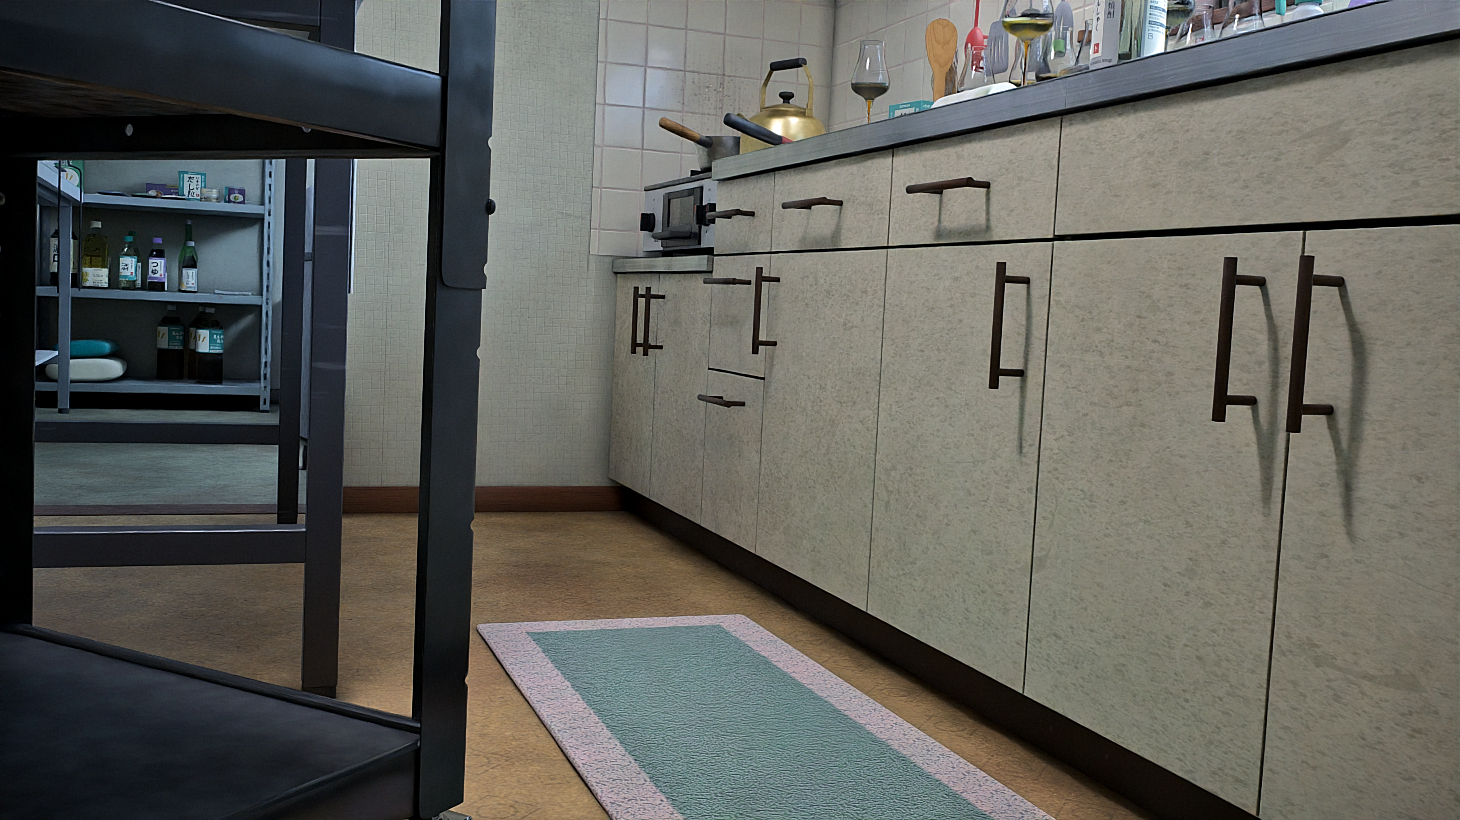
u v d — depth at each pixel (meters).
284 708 1.062
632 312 3.016
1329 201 1.168
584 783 1.473
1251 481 1.250
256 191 5.737
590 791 1.450
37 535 1.584
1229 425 1.279
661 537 3.018
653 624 2.174
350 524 2.988
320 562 1.697
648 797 1.419
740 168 2.486
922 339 1.847
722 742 1.608
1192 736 1.319
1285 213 1.217
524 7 3.176
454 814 1.036
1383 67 1.116
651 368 3.021
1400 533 1.091
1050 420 1.556
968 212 1.739
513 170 3.200
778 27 3.397
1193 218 1.333
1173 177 1.362
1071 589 1.511
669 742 1.599
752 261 2.452
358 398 3.121
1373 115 1.125
